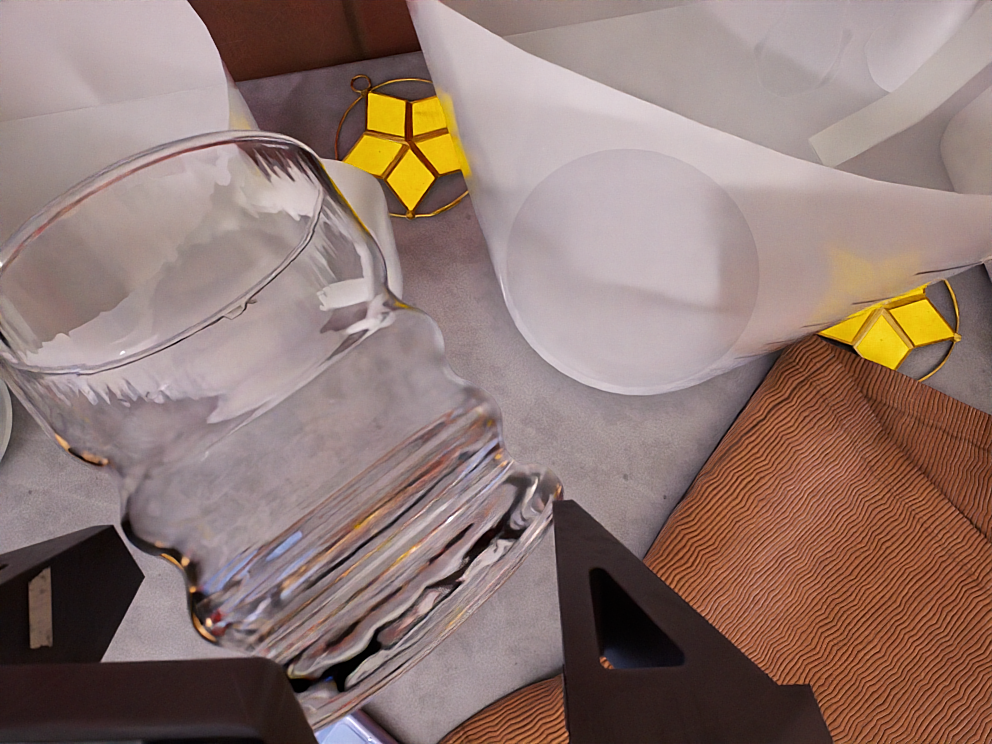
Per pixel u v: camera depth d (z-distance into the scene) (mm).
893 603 325
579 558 105
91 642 116
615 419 353
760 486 321
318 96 399
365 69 403
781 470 324
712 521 317
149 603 331
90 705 65
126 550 128
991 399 356
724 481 323
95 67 383
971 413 350
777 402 331
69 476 346
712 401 355
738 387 357
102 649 119
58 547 113
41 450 349
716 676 85
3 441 350
